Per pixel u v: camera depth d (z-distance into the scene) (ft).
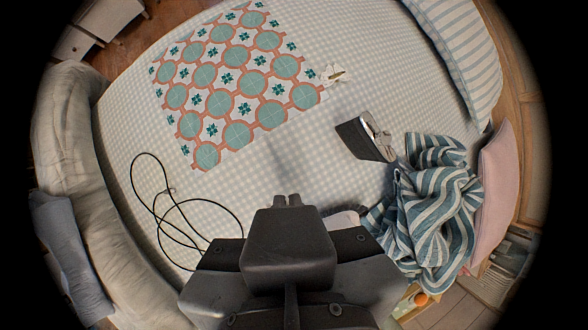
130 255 0.644
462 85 0.799
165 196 0.845
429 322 2.650
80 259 0.350
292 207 0.175
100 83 0.741
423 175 0.656
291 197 0.391
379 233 0.906
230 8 0.743
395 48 0.878
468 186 0.808
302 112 0.878
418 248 0.570
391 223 0.878
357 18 0.821
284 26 0.803
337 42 0.843
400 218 0.730
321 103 0.882
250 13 0.763
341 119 0.893
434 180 0.624
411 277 0.777
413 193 0.727
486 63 0.568
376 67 0.877
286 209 0.171
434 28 0.693
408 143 0.934
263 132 0.867
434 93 0.945
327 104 0.885
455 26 0.576
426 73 0.923
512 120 0.869
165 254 0.881
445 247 0.552
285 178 0.912
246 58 0.807
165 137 0.814
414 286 1.096
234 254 0.164
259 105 0.848
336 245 0.169
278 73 0.836
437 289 0.585
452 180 0.575
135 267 0.632
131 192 0.824
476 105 0.769
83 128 0.569
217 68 0.786
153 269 0.797
